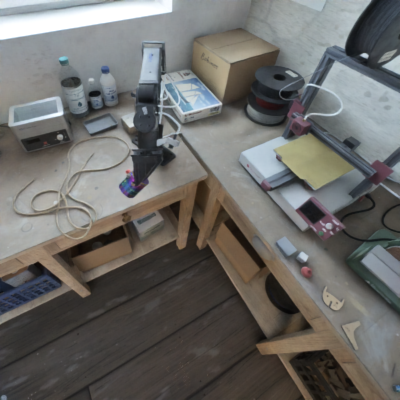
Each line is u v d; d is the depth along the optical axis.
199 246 1.486
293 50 1.109
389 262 0.620
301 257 0.691
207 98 1.133
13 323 1.238
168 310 1.289
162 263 1.452
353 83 0.926
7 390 1.071
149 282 1.380
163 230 1.415
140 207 0.911
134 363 1.143
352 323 0.600
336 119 1.036
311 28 1.002
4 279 1.060
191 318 1.267
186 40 1.219
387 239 0.717
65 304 1.299
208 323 1.253
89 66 1.085
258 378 1.115
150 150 0.679
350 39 0.578
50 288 1.167
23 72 0.977
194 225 1.619
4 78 0.960
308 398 0.953
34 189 0.853
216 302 1.318
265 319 1.128
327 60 0.707
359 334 0.589
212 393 1.079
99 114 1.135
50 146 0.979
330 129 1.077
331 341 0.671
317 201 0.707
